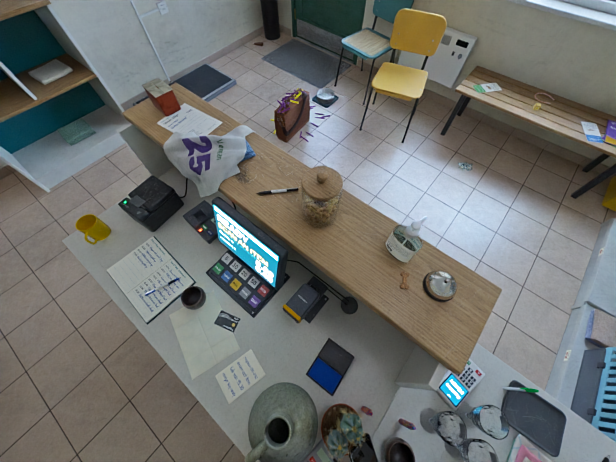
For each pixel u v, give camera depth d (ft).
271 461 2.204
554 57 6.695
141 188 3.773
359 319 3.316
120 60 8.109
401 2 7.725
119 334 5.561
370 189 7.407
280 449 2.043
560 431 2.762
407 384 2.639
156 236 3.874
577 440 2.754
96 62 7.704
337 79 9.874
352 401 2.900
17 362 5.315
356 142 8.296
